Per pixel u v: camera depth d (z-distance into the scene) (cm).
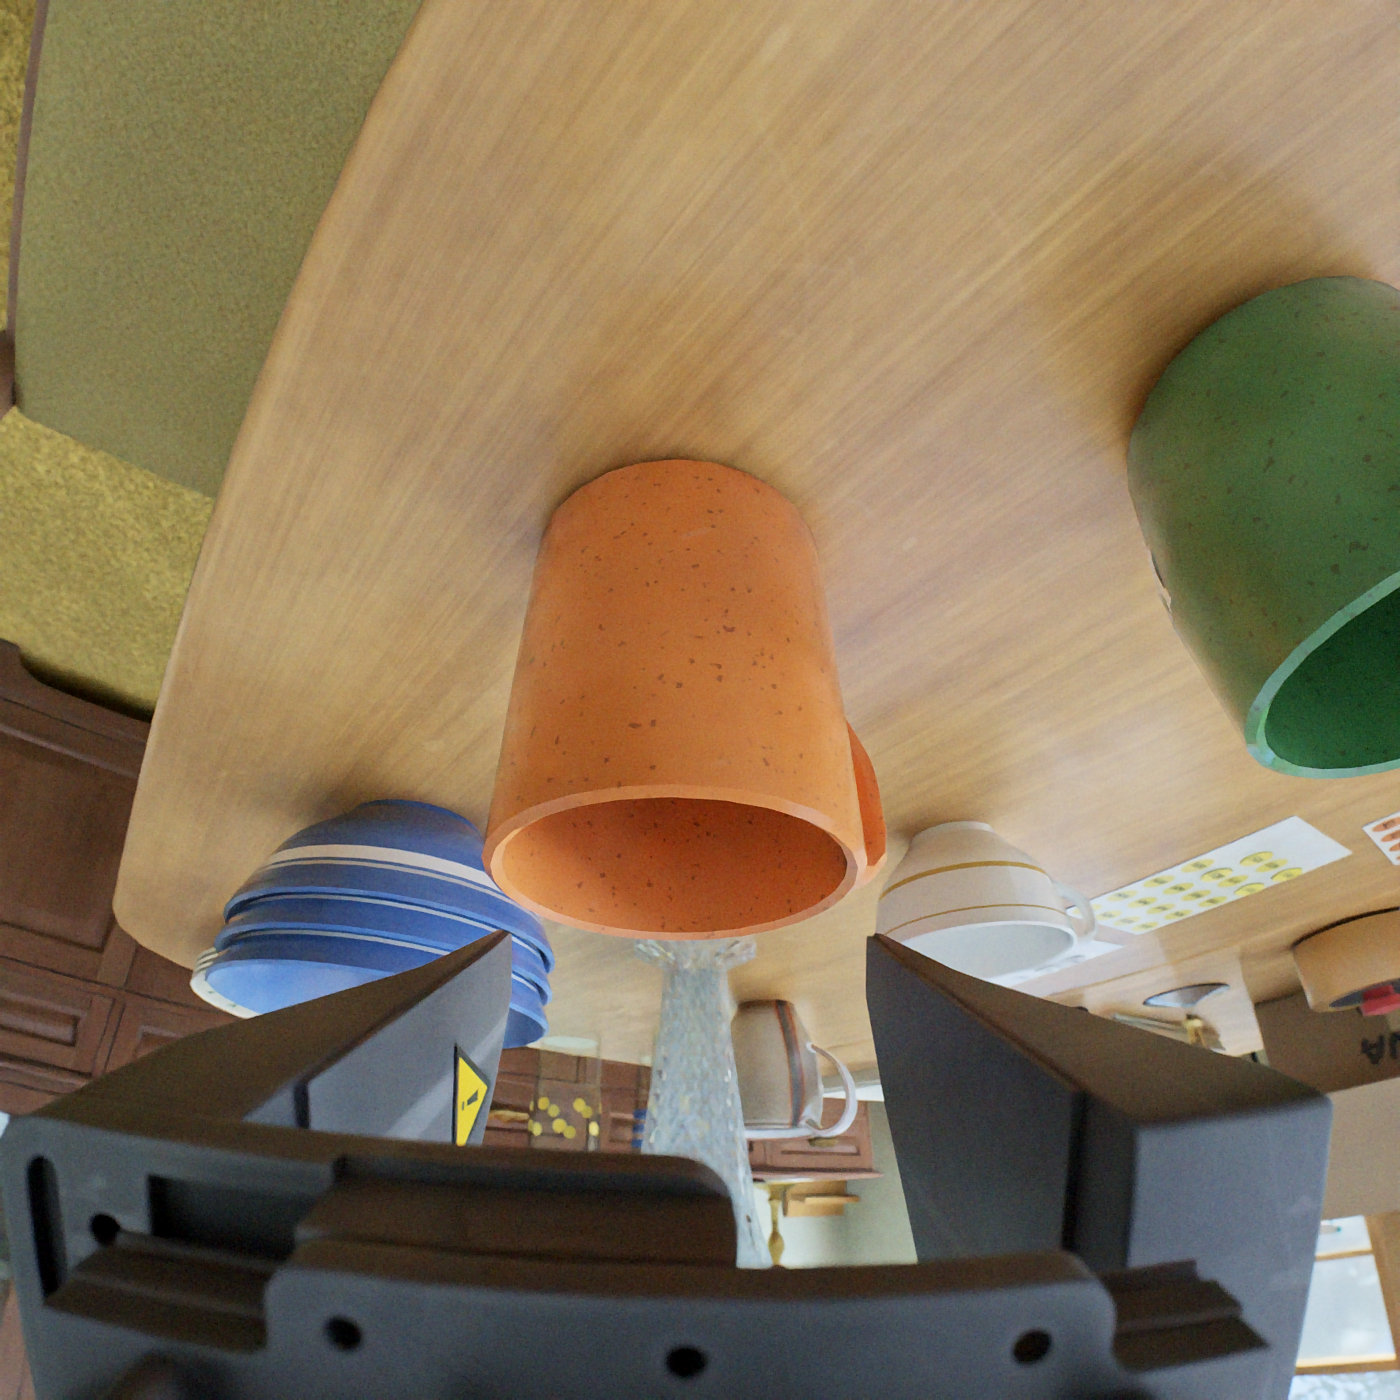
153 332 44.4
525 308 15.5
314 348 16.2
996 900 29.8
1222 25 10.2
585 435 18.2
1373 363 10.9
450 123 12.4
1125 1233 5.3
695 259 14.6
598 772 13.3
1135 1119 5.5
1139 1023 72.4
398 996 9.1
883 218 13.7
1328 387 11.4
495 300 15.4
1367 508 10.4
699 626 15.1
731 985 58.1
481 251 14.5
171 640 143.1
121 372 46.7
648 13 11.0
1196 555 13.8
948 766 30.6
